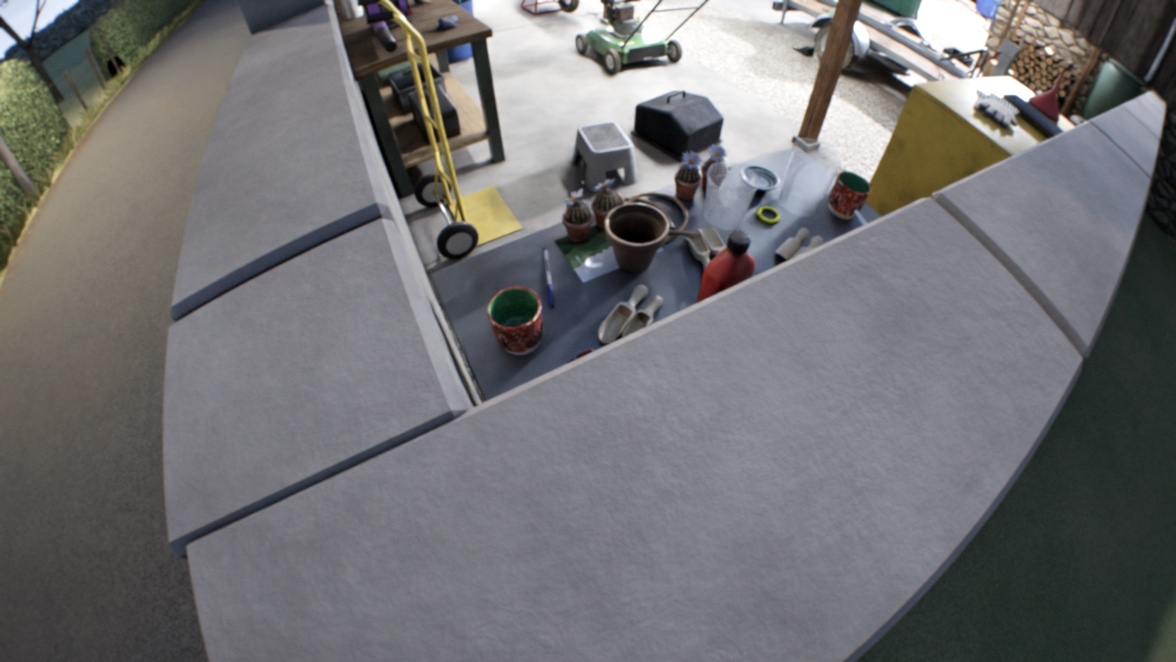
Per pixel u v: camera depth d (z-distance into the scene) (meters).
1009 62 2.318
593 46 3.254
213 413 0.239
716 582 0.195
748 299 0.285
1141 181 0.489
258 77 0.554
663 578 0.197
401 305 0.284
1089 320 0.281
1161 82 1.983
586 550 0.205
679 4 4.309
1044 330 0.274
